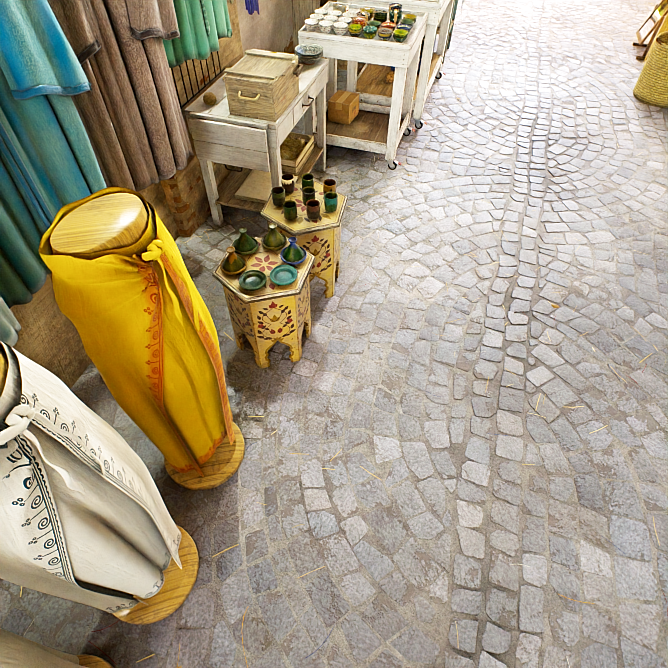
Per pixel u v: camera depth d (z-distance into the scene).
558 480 1.875
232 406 2.081
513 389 2.156
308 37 2.782
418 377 2.188
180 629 1.543
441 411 2.073
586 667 1.485
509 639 1.533
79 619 1.557
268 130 2.280
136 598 1.551
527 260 2.717
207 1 2.038
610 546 1.719
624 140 3.606
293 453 1.939
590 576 1.652
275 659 1.492
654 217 2.988
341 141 3.246
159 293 1.121
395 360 2.249
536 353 2.283
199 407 1.501
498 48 4.776
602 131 3.702
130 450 1.126
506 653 1.512
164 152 1.987
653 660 1.498
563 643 1.526
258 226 2.902
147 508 1.138
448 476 1.883
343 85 4.190
